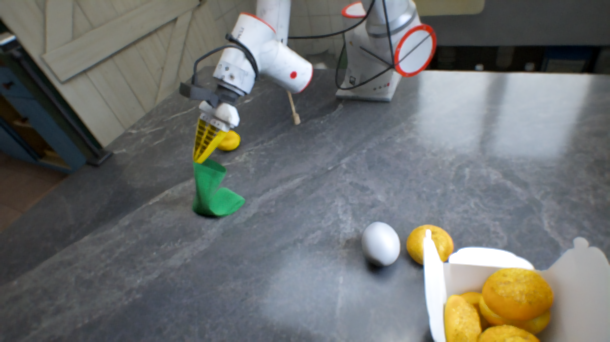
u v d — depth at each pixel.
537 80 0.866
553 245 0.542
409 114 0.871
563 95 0.803
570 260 0.377
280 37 0.770
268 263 0.626
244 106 1.077
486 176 0.672
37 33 1.231
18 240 0.820
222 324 0.558
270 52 0.672
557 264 0.399
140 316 0.600
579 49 1.514
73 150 1.922
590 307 0.337
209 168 0.690
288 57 0.701
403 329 0.495
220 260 0.654
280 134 0.923
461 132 0.781
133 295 0.635
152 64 1.642
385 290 0.544
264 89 1.134
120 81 1.526
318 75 1.129
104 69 1.456
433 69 2.091
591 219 0.561
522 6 1.265
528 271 0.408
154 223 0.767
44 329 0.620
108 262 0.709
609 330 0.309
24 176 2.455
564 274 0.385
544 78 0.866
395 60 0.748
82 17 1.344
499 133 0.753
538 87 0.844
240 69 0.648
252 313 0.561
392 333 0.494
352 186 0.726
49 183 2.319
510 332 0.369
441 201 0.649
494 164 0.690
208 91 0.630
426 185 0.686
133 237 0.748
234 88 0.660
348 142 0.838
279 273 0.606
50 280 0.705
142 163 0.957
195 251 0.683
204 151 0.675
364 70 0.922
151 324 0.584
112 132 1.542
